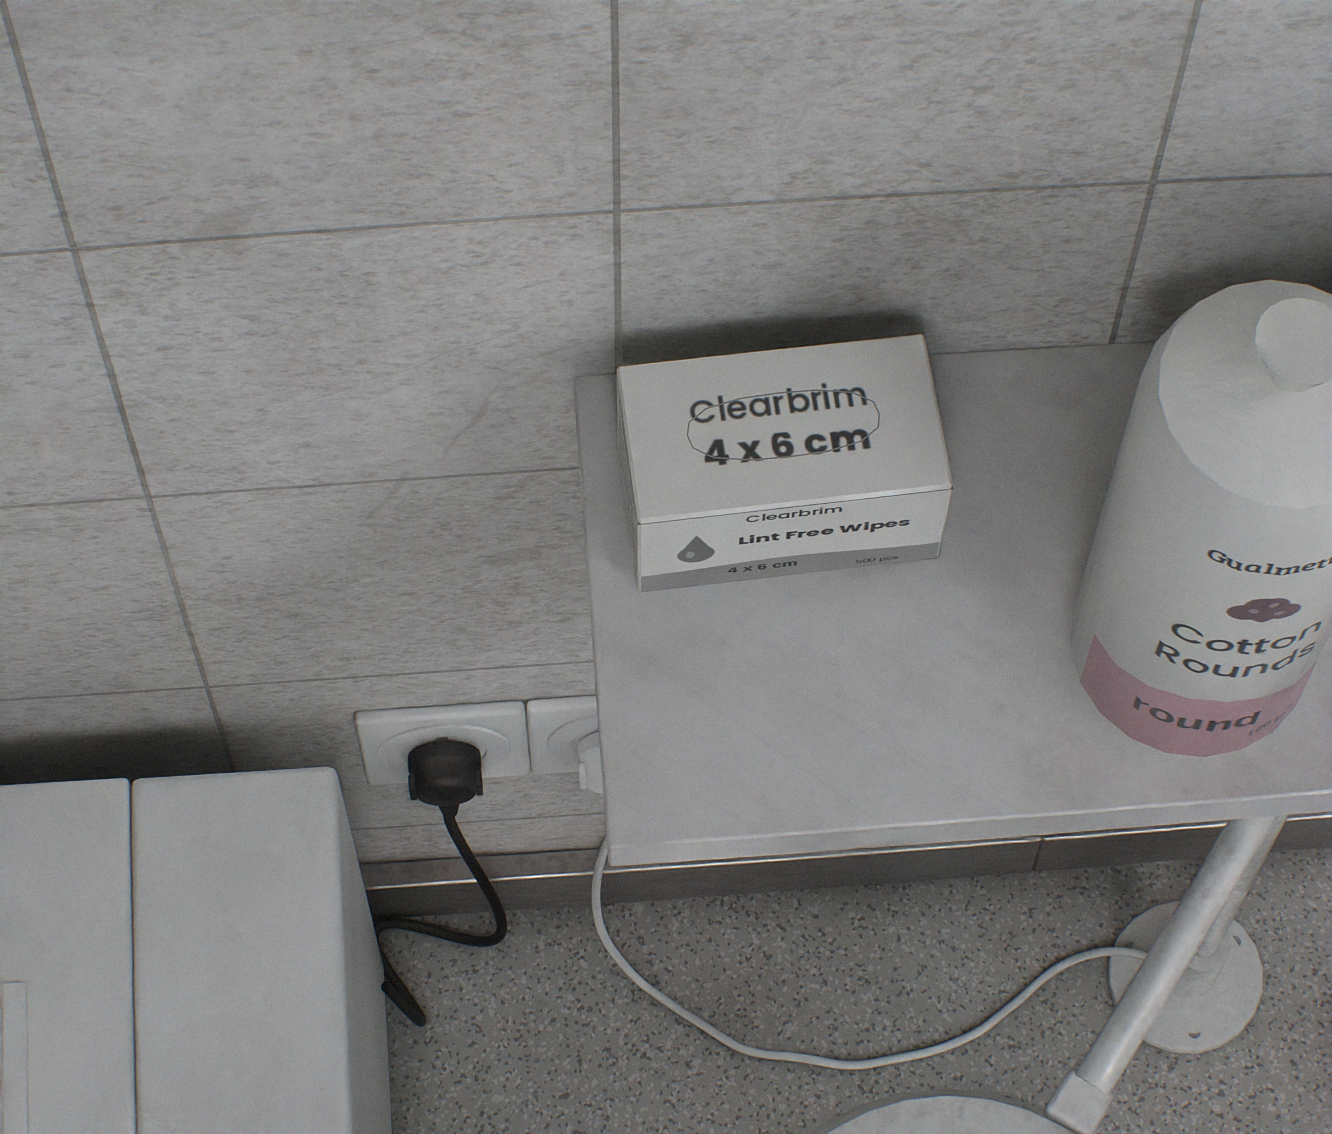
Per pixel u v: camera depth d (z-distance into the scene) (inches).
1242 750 46.59
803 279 47.10
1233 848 53.50
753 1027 68.38
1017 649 47.26
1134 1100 67.70
